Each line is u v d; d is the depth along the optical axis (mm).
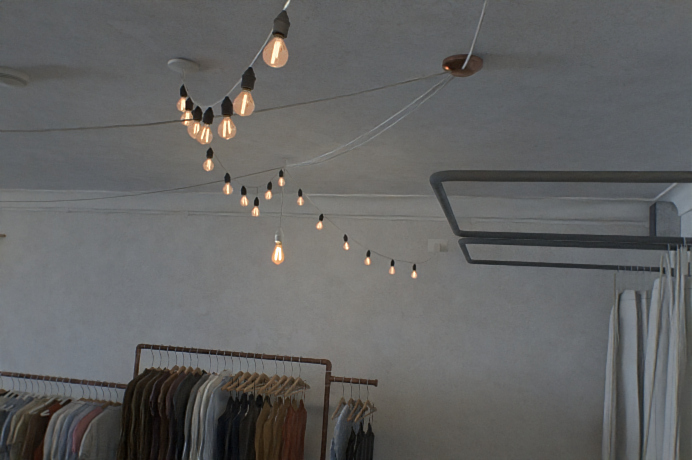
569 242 2333
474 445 3353
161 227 4016
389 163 2812
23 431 3427
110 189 3982
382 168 2919
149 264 4000
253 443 3237
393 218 3618
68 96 2145
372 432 3247
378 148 2566
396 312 3558
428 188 3312
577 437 3232
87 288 4091
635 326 3034
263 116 2230
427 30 1474
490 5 1338
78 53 1754
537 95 1852
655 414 2184
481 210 3502
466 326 3450
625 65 1601
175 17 1491
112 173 3453
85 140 2747
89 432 3293
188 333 3865
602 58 1568
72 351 4053
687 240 2056
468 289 3475
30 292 4197
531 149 2436
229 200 3884
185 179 3492
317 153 2714
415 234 3593
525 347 3357
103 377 3970
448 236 3544
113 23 1546
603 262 3318
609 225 3336
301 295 3715
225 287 3845
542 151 2455
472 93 1869
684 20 1351
